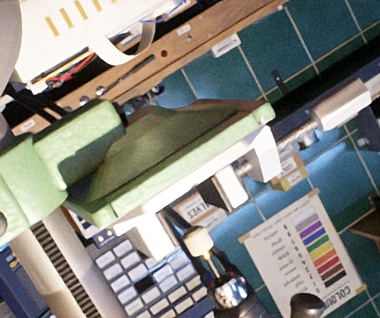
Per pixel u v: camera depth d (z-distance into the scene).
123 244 2.787
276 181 2.945
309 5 3.042
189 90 2.954
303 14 3.039
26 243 0.767
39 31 0.694
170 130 0.776
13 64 0.075
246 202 3.068
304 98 2.963
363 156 3.176
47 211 0.753
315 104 0.843
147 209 0.733
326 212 3.162
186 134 0.773
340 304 3.222
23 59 0.693
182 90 2.947
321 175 3.137
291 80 3.057
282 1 2.526
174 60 2.465
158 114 0.782
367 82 2.967
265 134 0.789
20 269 2.299
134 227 0.773
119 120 0.773
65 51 0.701
